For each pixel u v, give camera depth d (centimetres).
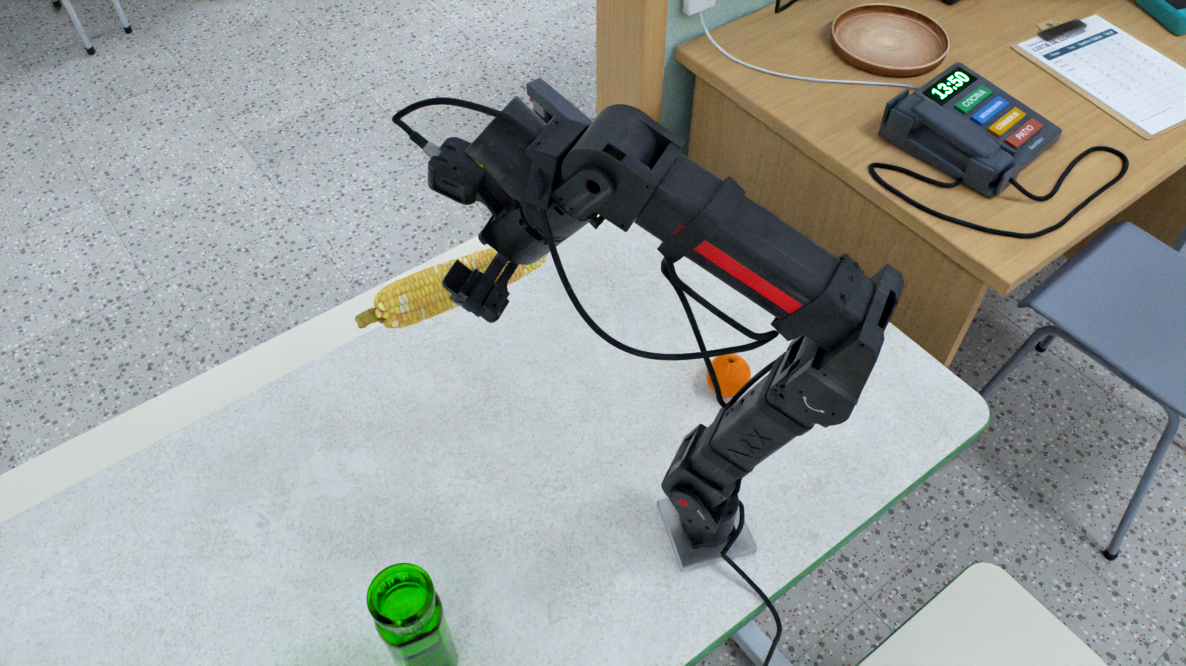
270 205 237.0
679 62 155.7
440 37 287.4
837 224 145.1
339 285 218.8
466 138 254.8
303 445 112.4
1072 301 159.5
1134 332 155.6
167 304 214.9
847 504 107.3
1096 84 147.1
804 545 103.9
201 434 113.4
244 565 102.2
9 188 241.4
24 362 203.6
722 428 86.5
